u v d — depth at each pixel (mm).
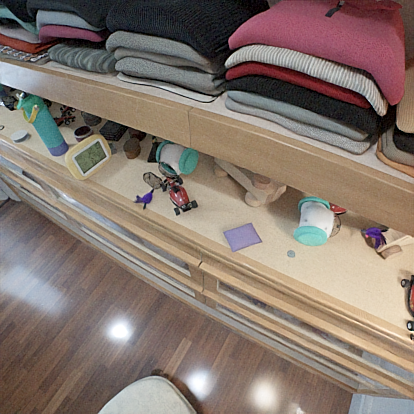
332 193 371
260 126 374
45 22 444
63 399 1292
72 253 1857
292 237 709
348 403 1288
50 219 1994
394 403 992
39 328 1521
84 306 1621
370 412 1114
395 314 573
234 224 735
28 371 1368
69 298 1649
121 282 1731
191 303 1571
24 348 1444
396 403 980
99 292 1683
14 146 960
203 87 385
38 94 587
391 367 843
